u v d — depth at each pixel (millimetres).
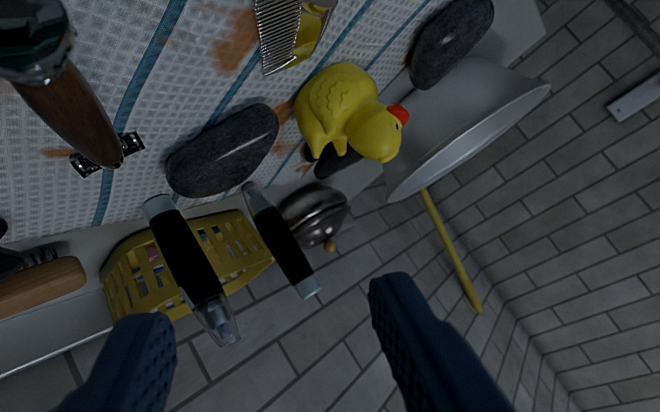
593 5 831
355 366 580
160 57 170
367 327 649
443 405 57
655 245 853
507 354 925
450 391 59
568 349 1015
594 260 934
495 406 56
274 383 475
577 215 937
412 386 69
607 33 827
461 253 1088
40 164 185
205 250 349
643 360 913
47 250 263
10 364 310
